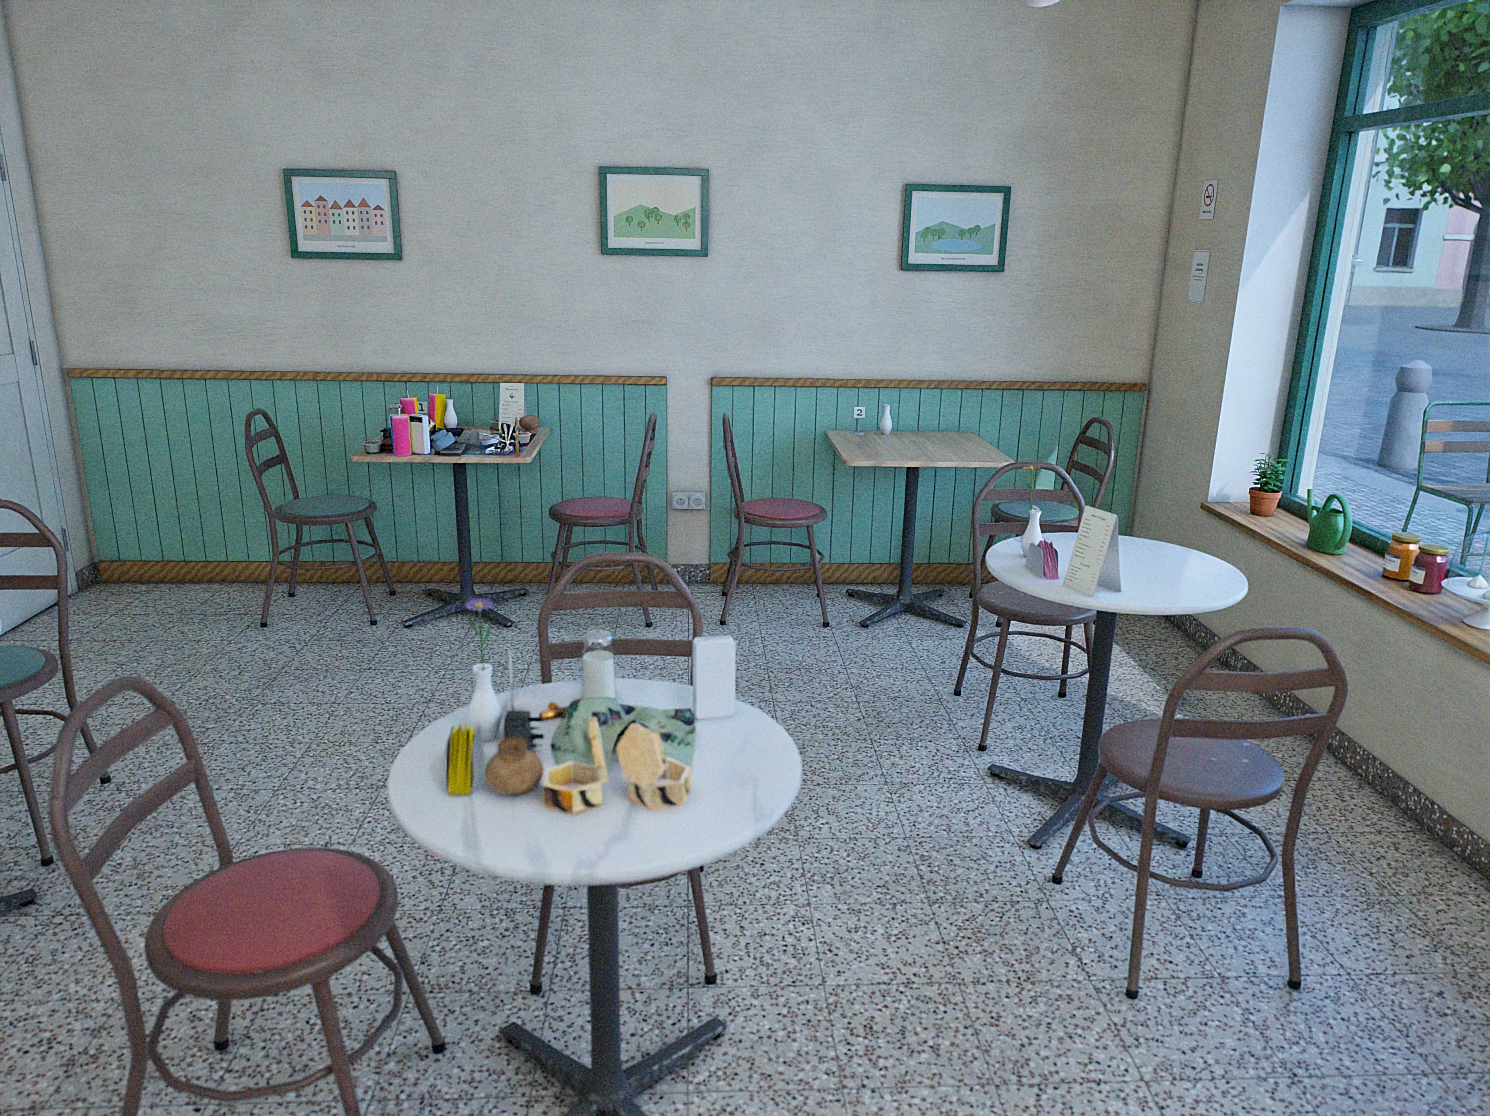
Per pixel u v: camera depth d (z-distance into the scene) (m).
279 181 4.486
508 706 1.995
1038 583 2.771
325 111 4.419
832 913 2.636
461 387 4.758
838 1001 2.334
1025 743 3.542
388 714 3.653
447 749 1.699
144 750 3.370
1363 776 3.353
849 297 4.750
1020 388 4.881
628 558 2.532
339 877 1.928
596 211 4.589
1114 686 4.009
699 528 5.017
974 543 3.690
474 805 1.652
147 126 4.398
